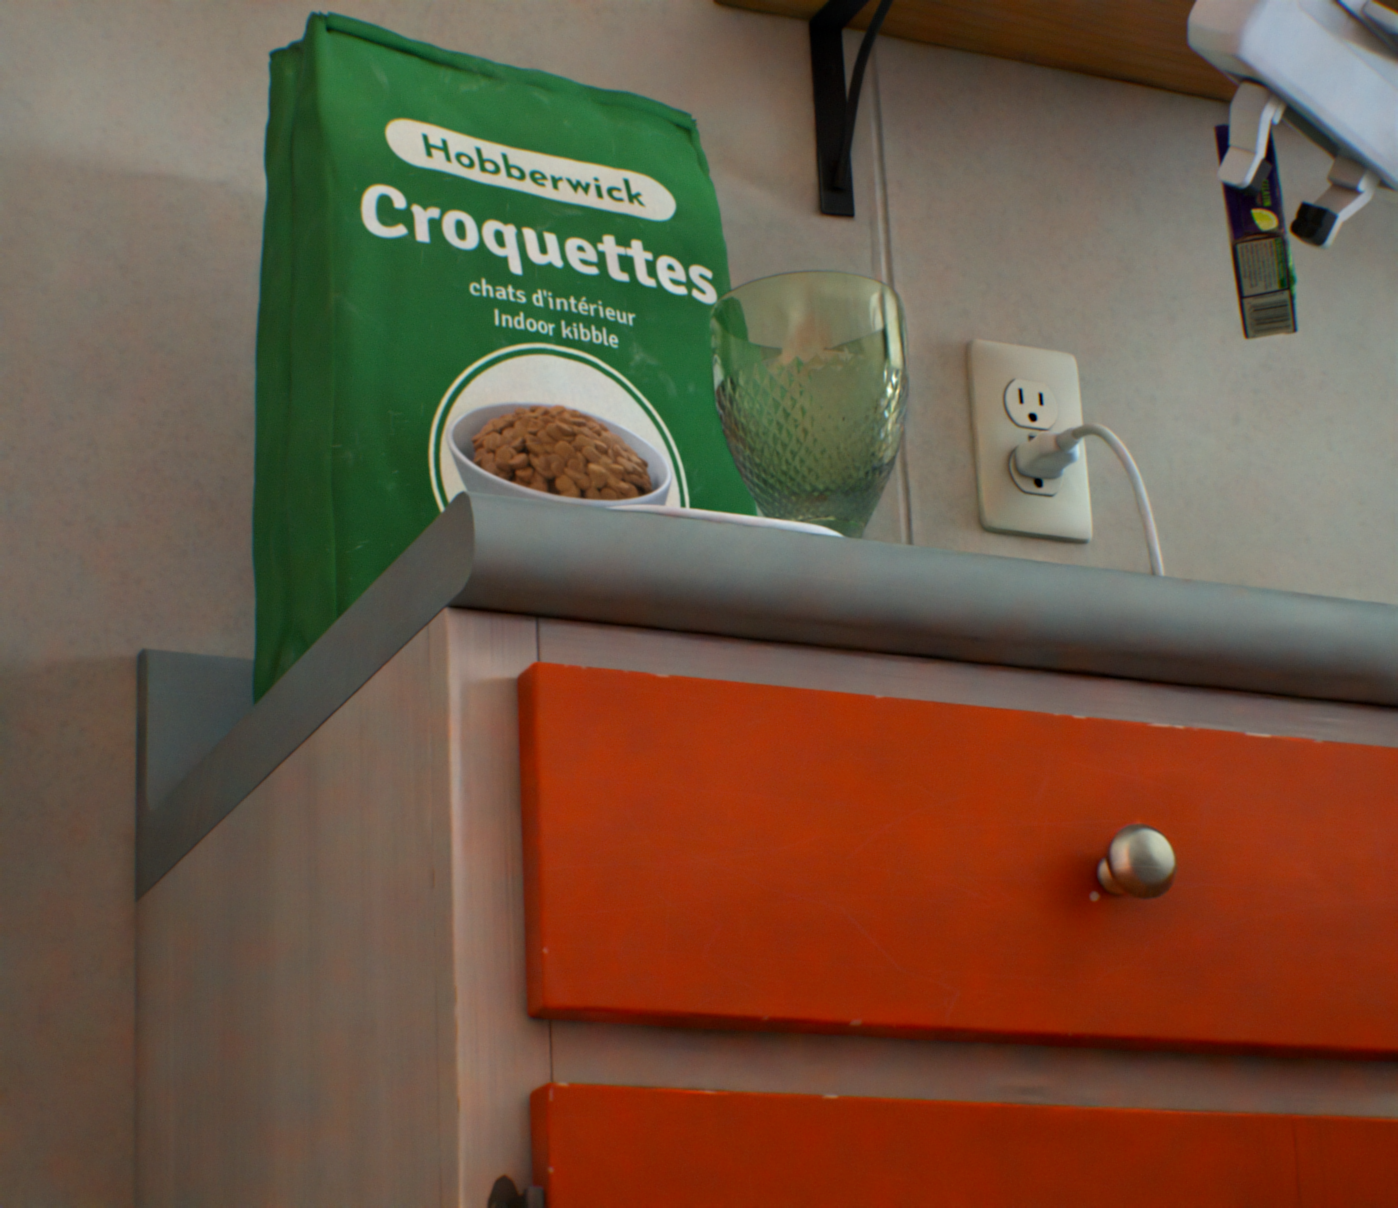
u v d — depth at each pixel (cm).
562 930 115.0
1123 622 127.8
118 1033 152.8
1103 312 190.4
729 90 184.7
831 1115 116.9
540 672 117.9
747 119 184.5
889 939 120.2
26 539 158.9
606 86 181.4
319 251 150.7
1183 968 125.0
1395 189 168.1
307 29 157.5
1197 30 158.2
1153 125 196.7
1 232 163.6
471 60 160.0
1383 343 198.5
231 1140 137.3
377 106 155.5
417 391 148.8
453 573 119.0
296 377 150.1
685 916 117.1
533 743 117.1
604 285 156.1
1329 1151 125.0
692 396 156.5
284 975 132.7
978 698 127.5
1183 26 190.5
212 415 165.1
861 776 121.9
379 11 176.9
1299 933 127.7
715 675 123.0
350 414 146.9
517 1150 113.7
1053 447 181.1
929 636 125.1
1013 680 128.4
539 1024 115.6
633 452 153.3
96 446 162.0
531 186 157.3
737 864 118.6
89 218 165.9
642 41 183.4
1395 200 170.6
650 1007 115.4
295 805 133.6
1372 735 134.8
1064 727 126.3
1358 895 129.4
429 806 118.9
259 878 137.2
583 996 114.5
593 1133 113.0
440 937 116.5
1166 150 196.4
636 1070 116.5
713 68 184.7
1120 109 196.0
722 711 120.4
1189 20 158.7
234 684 158.9
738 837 119.0
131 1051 152.8
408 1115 117.8
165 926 149.9
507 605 119.8
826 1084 119.4
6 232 163.7
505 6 180.4
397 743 122.8
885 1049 120.8
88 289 164.6
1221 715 131.9
